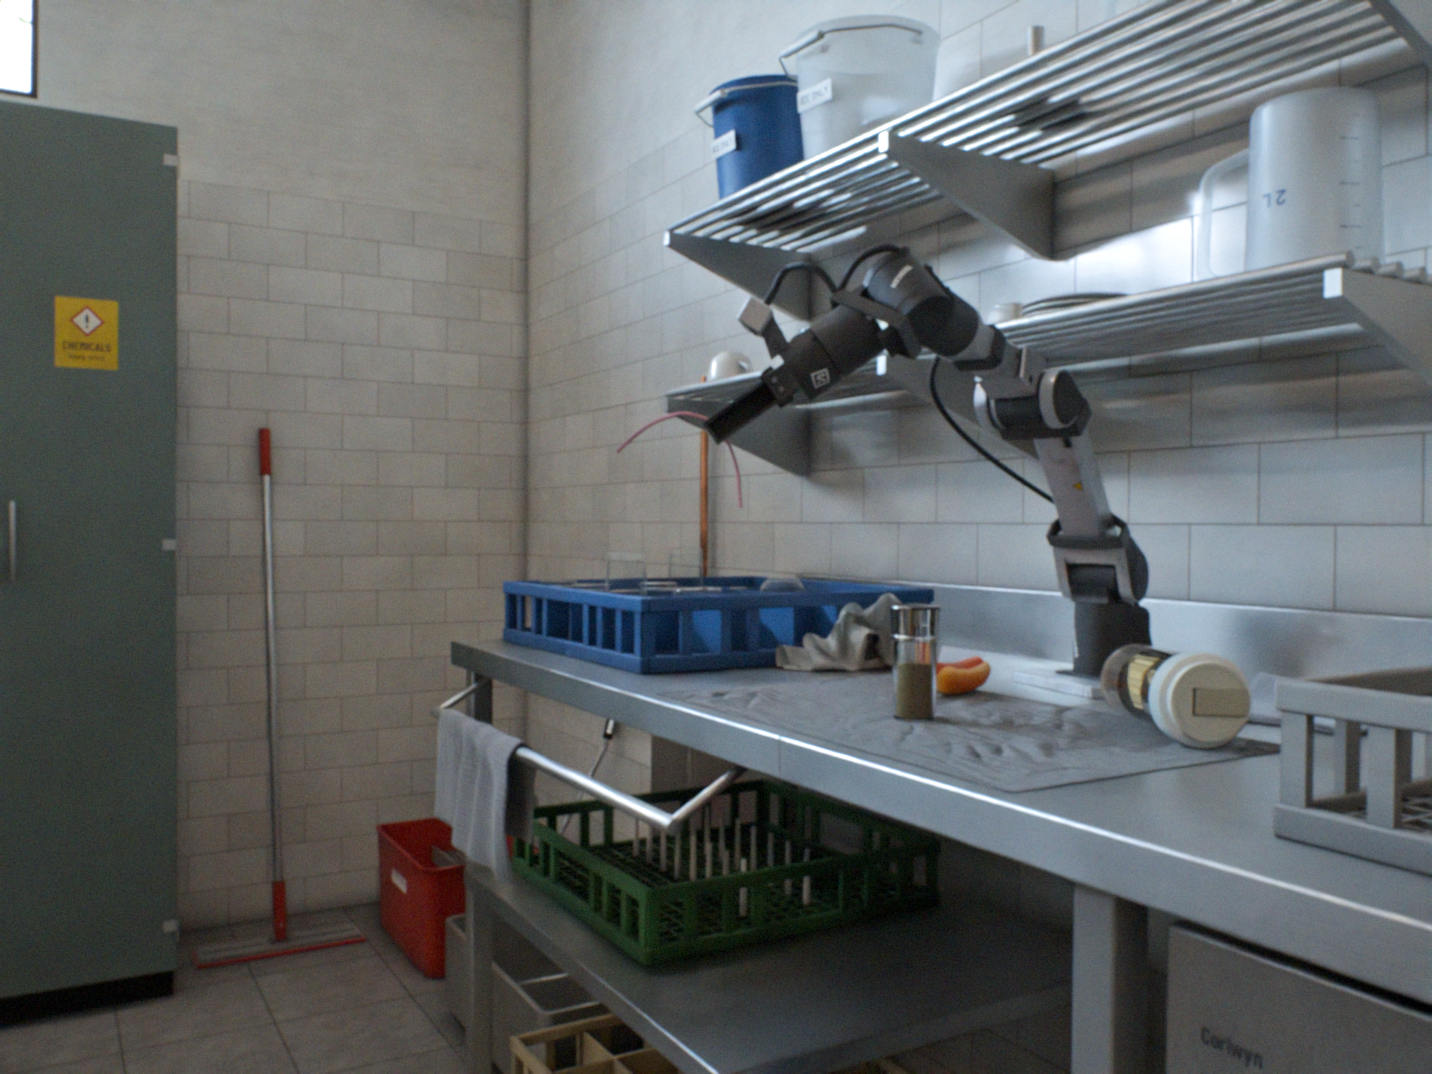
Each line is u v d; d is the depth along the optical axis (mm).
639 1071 1929
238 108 3157
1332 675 760
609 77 3068
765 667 1609
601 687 1425
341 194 3298
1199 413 1510
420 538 3427
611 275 3057
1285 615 1390
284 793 3243
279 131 3211
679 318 2733
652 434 2854
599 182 3122
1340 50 1302
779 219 2089
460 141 3469
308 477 3264
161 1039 2460
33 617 2482
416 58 3399
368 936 3090
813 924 1656
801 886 1824
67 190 2502
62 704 2512
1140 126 1545
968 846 1886
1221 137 1480
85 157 2518
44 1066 2329
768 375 1029
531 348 3552
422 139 3412
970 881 1882
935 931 1662
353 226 3316
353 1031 2510
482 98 3501
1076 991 802
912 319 1056
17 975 2475
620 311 3010
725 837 2104
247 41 3166
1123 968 780
